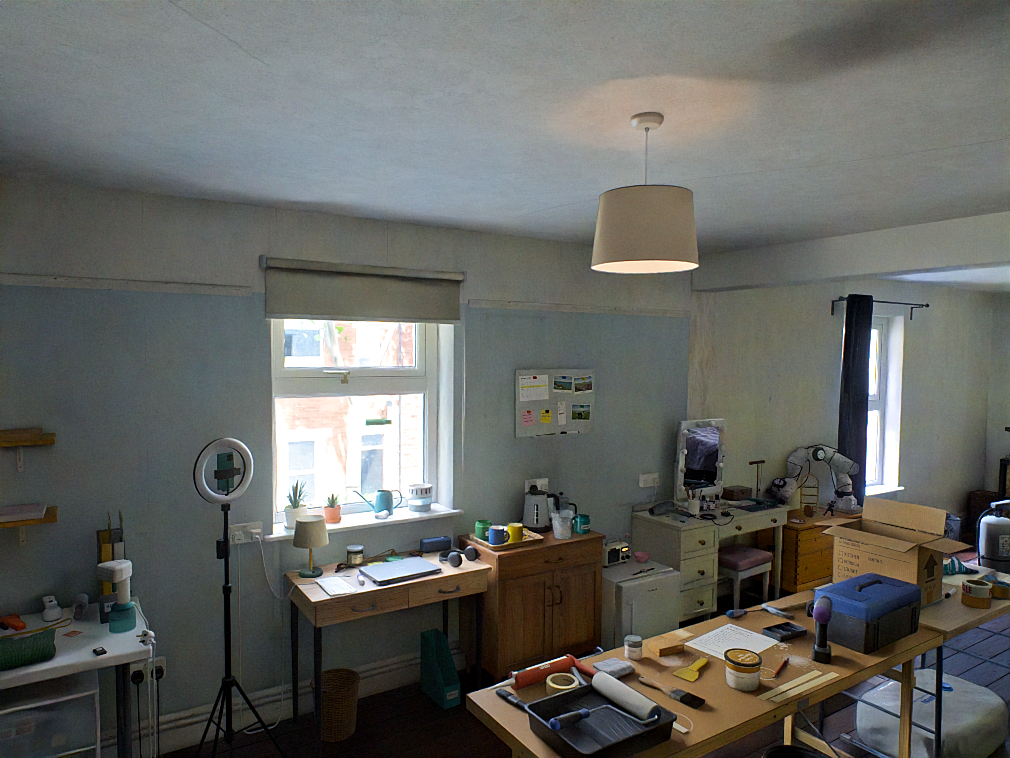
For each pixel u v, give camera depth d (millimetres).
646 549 4364
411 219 3428
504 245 3861
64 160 2399
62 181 2702
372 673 3532
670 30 1396
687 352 4714
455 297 3687
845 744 3129
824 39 1430
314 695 3123
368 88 1717
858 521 3091
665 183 2658
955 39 1426
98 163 2434
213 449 2743
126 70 1618
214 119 1958
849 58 1521
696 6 1298
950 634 2638
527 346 3982
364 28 1397
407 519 3570
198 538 3062
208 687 3118
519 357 3956
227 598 2824
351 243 3376
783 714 2056
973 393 7054
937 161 2327
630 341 4420
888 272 3592
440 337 3845
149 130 2061
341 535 3425
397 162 2391
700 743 1856
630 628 3816
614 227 1837
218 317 3060
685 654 2389
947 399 6759
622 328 4377
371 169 2486
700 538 4224
